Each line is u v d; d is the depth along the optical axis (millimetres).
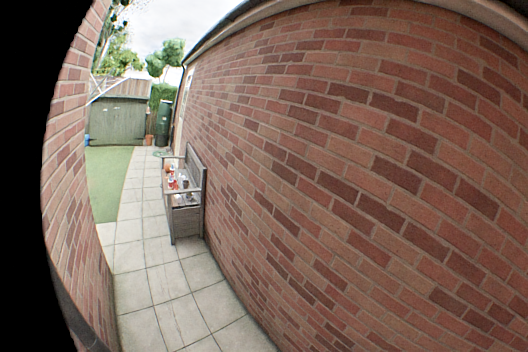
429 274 514
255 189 1083
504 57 228
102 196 1077
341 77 687
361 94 642
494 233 351
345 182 715
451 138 451
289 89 870
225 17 1037
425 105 496
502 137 314
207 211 1707
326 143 757
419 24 439
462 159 432
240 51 1211
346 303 736
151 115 3428
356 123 668
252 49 1093
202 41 1648
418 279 541
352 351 720
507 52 208
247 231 1180
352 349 720
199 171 1713
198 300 1154
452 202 464
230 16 1035
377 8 531
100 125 1538
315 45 752
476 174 400
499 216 339
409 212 565
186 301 1068
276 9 870
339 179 731
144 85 2792
